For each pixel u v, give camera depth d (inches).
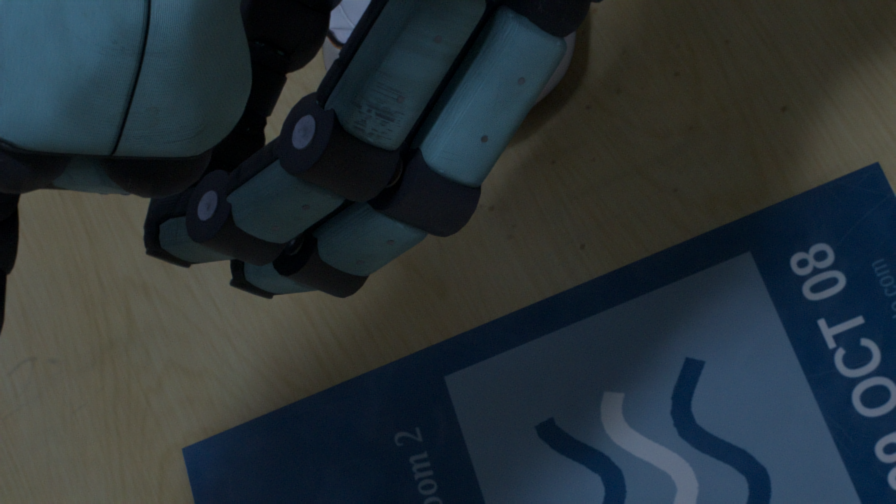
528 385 34.08
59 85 17.60
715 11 36.74
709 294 33.95
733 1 36.74
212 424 35.56
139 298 37.25
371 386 34.90
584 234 35.30
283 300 36.37
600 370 33.84
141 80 17.67
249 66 18.82
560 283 34.97
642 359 33.72
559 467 33.22
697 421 32.93
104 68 17.48
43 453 36.24
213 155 25.86
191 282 37.10
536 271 35.22
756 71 35.90
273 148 23.39
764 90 35.67
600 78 36.74
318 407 34.99
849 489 31.69
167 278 37.29
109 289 37.53
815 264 33.67
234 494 34.64
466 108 23.34
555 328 34.45
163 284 37.25
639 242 34.93
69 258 38.12
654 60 36.61
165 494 35.16
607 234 35.18
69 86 17.58
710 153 35.37
